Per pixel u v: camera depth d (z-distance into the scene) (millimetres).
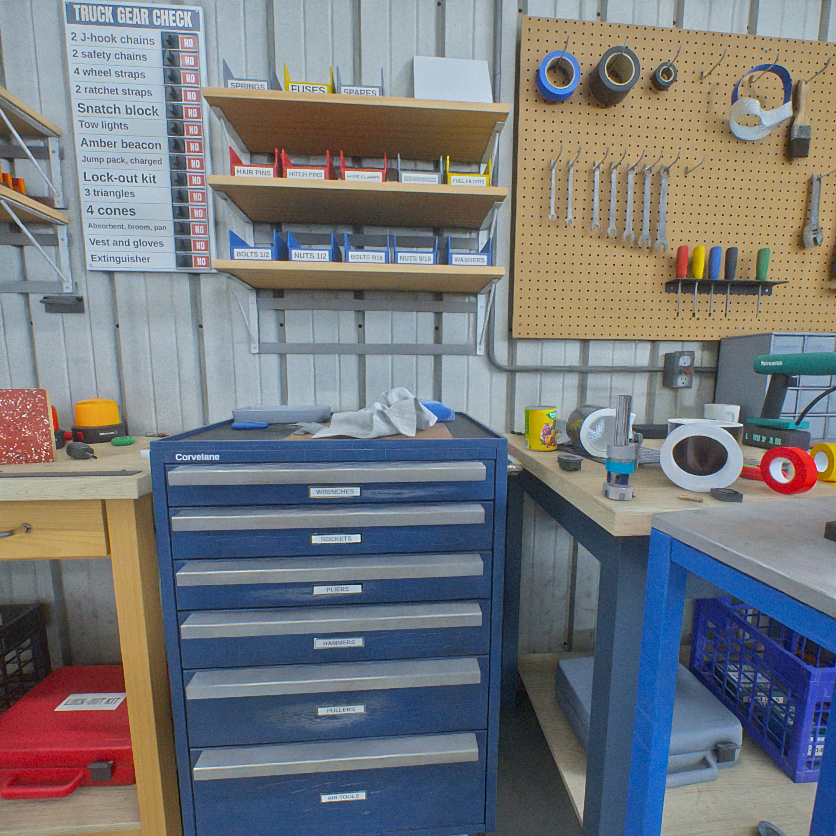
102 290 1023
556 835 871
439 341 1123
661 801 438
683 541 378
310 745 709
